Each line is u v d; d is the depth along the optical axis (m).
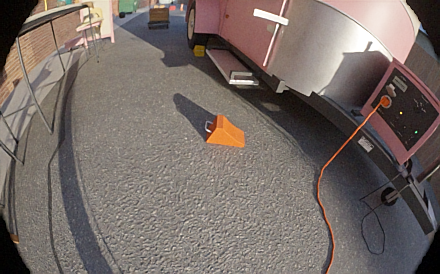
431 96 0.235
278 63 0.723
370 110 0.610
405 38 0.330
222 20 1.191
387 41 0.383
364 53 0.478
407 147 0.409
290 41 0.611
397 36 0.338
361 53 0.484
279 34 0.642
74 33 2.357
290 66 0.686
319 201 0.667
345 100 0.710
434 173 0.955
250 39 0.841
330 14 0.419
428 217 0.269
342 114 0.636
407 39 0.333
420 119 0.320
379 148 0.525
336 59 0.553
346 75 0.595
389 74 0.444
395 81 0.418
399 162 0.459
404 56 0.455
